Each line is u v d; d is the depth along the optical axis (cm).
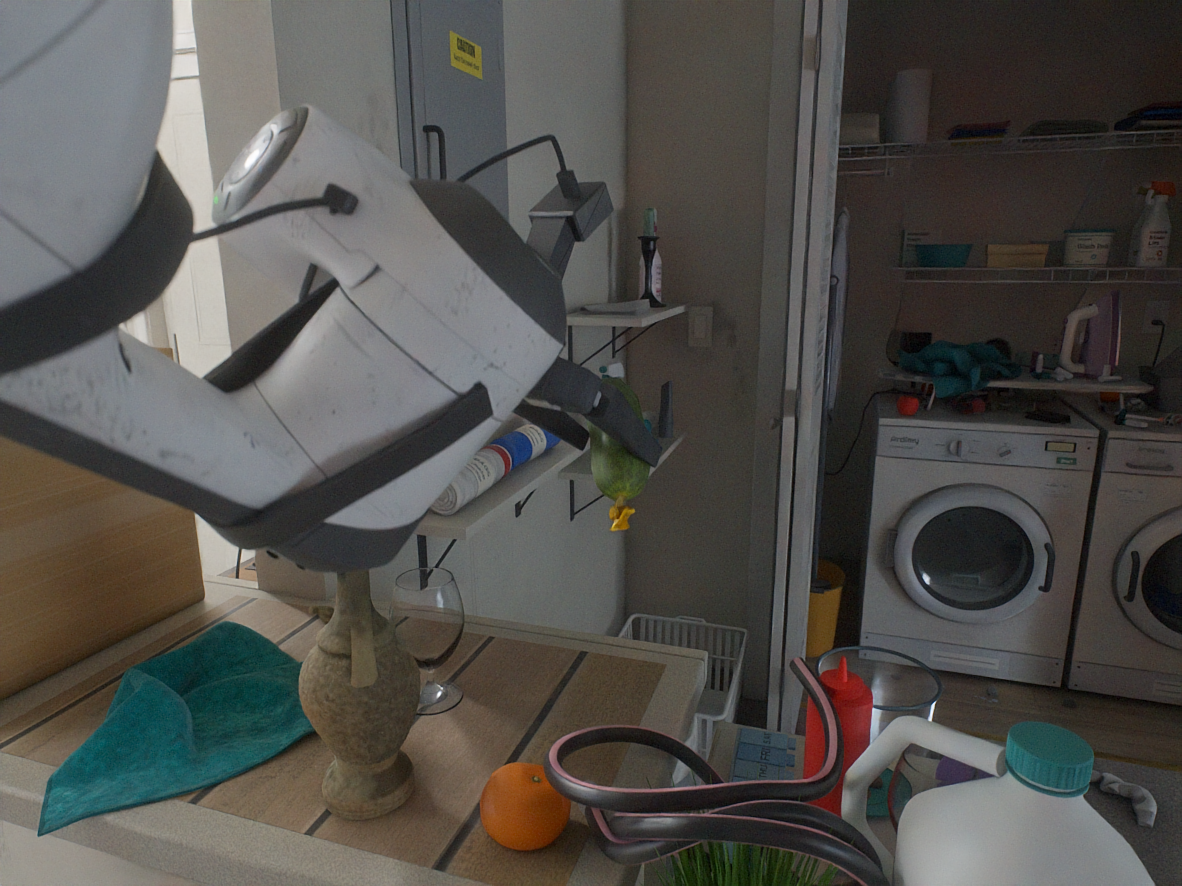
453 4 120.7
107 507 88.7
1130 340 279.9
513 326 32.2
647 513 241.7
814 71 171.9
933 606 246.5
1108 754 214.4
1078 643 239.6
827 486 326.4
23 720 76.0
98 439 23.1
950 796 50.1
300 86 90.9
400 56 109.1
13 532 79.3
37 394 20.6
